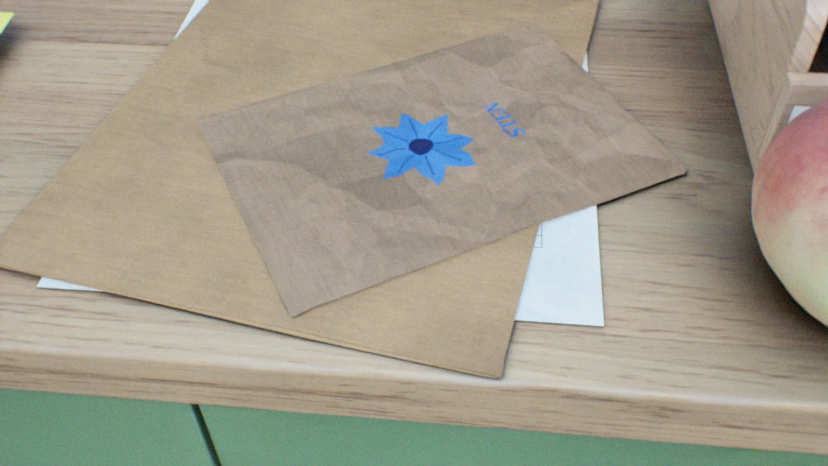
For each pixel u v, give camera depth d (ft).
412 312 0.986
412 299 0.999
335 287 1.008
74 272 1.040
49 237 1.083
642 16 1.438
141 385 1.001
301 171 1.159
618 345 0.954
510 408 0.953
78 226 1.097
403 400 0.964
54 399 1.176
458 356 0.940
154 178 1.160
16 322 0.995
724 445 0.962
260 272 1.034
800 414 0.902
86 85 1.329
